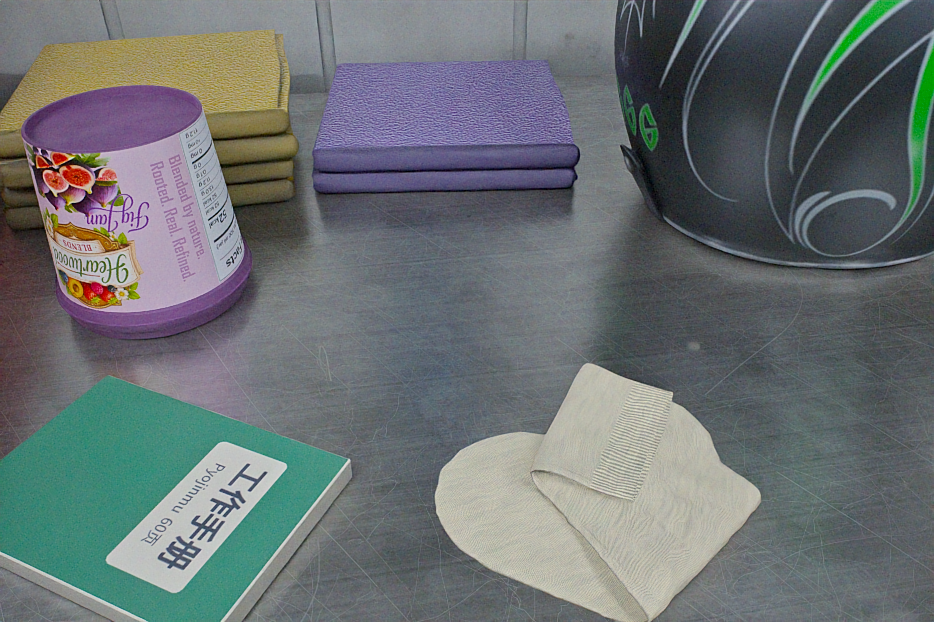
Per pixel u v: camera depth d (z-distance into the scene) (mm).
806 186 468
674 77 470
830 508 367
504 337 470
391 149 596
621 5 516
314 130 709
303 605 328
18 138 538
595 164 652
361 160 593
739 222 508
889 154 446
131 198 423
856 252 510
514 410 420
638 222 576
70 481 366
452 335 472
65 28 741
